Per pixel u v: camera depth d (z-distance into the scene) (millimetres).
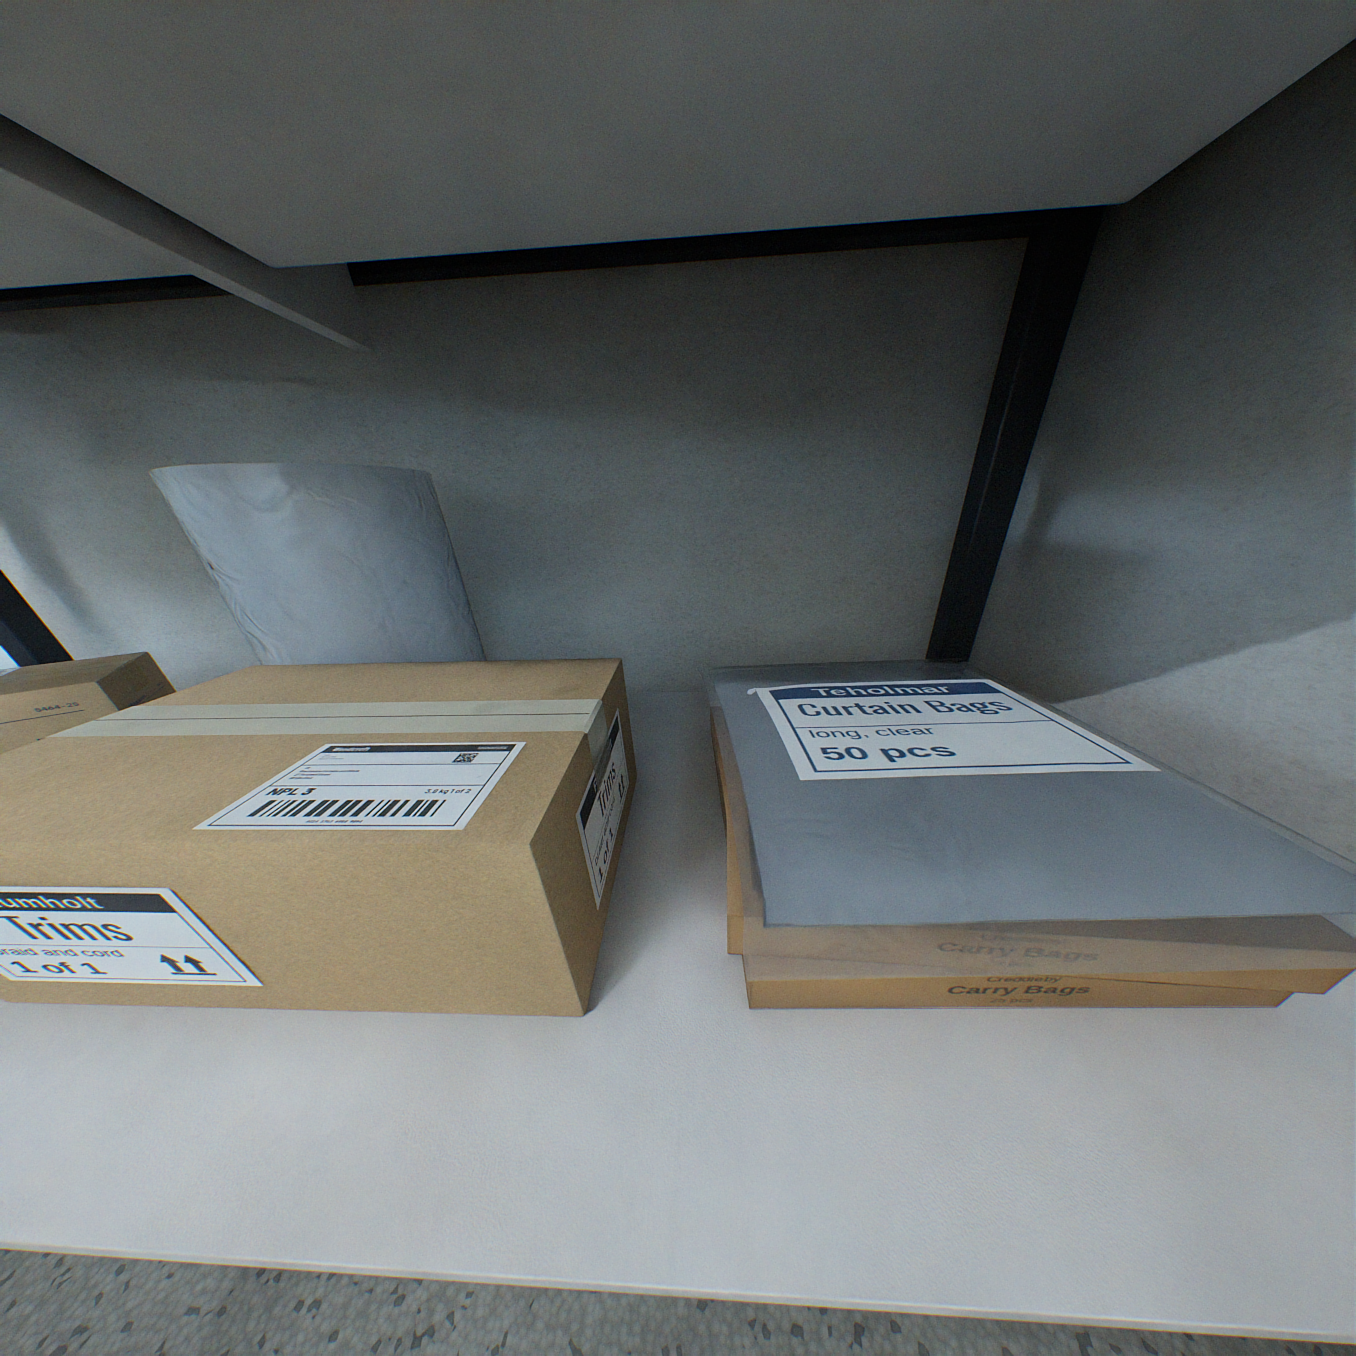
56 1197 183
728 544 649
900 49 196
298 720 289
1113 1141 188
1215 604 372
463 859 179
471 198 277
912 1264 159
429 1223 173
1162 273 406
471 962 217
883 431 570
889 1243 164
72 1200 182
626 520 639
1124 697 455
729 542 647
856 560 652
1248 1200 171
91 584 727
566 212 294
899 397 551
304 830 185
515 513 641
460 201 280
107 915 208
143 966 230
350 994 238
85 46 182
